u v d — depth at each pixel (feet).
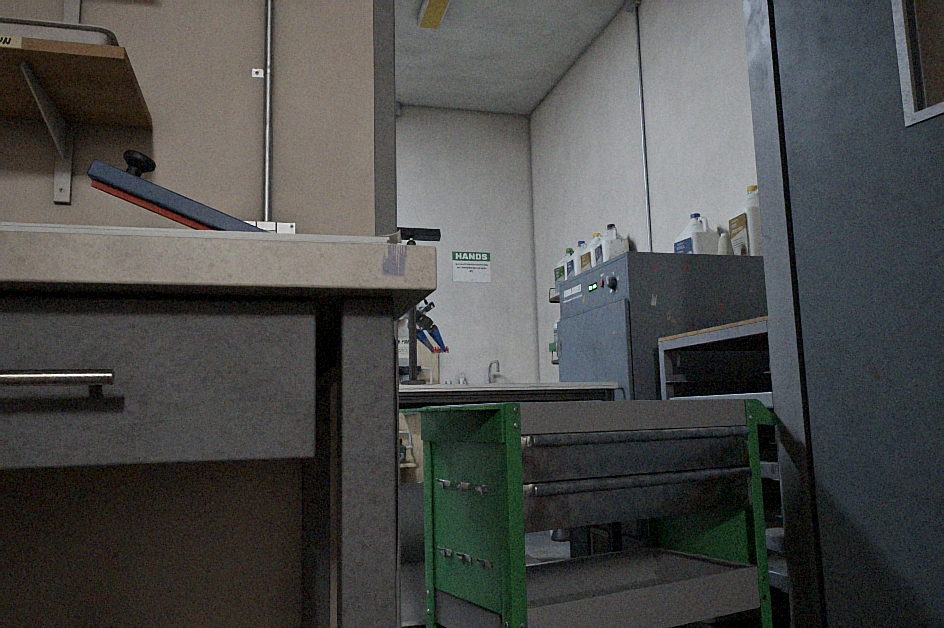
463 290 17.343
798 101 5.462
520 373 17.418
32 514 3.984
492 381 17.214
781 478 5.797
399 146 17.435
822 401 5.181
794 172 5.471
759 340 8.131
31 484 4.002
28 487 3.997
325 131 4.700
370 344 2.085
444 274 17.278
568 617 4.658
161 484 4.168
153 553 4.108
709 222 10.825
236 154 4.535
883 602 4.717
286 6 4.750
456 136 17.845
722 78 10.559
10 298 1.866
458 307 17.253
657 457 5.224
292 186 4.597
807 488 5.455
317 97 4.718
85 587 4.000
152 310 1.949
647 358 8.222
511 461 4.587
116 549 4.064
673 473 5.190
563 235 16.189
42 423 1.845
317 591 4.023
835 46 5.193
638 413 5.172
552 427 4.791
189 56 4.545
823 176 5.242
